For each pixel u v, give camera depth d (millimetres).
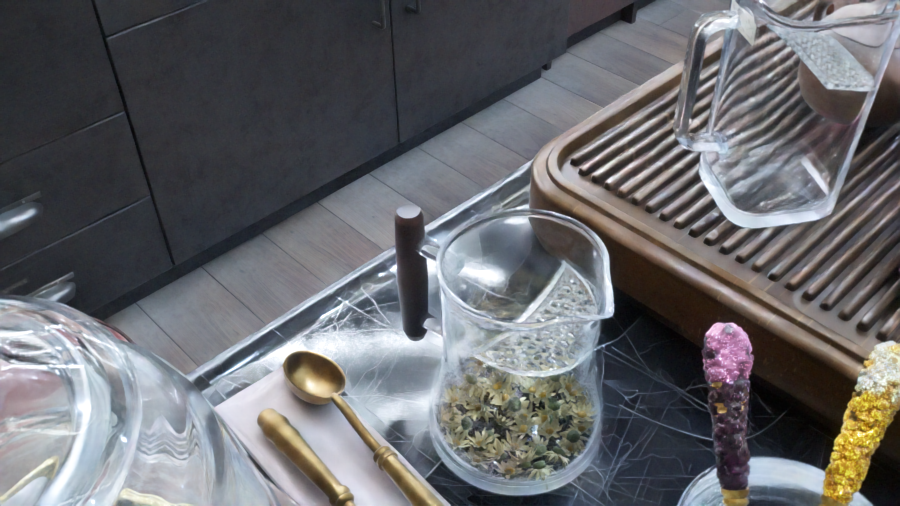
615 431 506
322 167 1873
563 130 2211
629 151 614
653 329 564
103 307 1726
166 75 1501
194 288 1808
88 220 1530
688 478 482
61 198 1473
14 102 1339
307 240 1914
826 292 517
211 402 525
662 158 609
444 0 1890
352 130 1883
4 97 1324
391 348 555
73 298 1586
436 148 2160
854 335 492
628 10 2593
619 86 2358
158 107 1520
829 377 477
